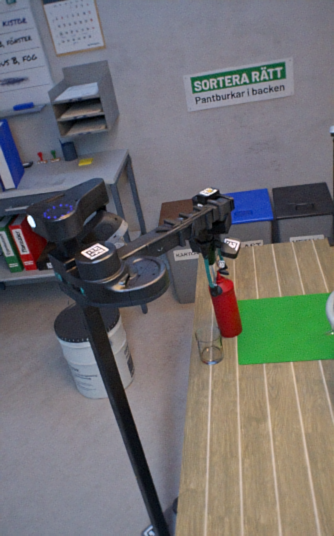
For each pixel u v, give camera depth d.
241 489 1.146
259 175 3.016
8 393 2.652
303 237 2.712
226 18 2.568
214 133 2.900
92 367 2.378
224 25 2.586
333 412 1.283
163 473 2.065
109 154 2.920
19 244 2.962
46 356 2.861
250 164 2.983
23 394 2.624
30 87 2.840
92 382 2.433
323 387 1.359
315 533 1.033
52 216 0.970
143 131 2.932
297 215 2.628
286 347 1.513
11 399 2.608
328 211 2.599
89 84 2.758
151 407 2.386
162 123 2.896
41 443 2.319
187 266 2.889
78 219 0.990
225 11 2.550
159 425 2.284
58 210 0.991
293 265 1.889
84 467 2.161
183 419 2.289
